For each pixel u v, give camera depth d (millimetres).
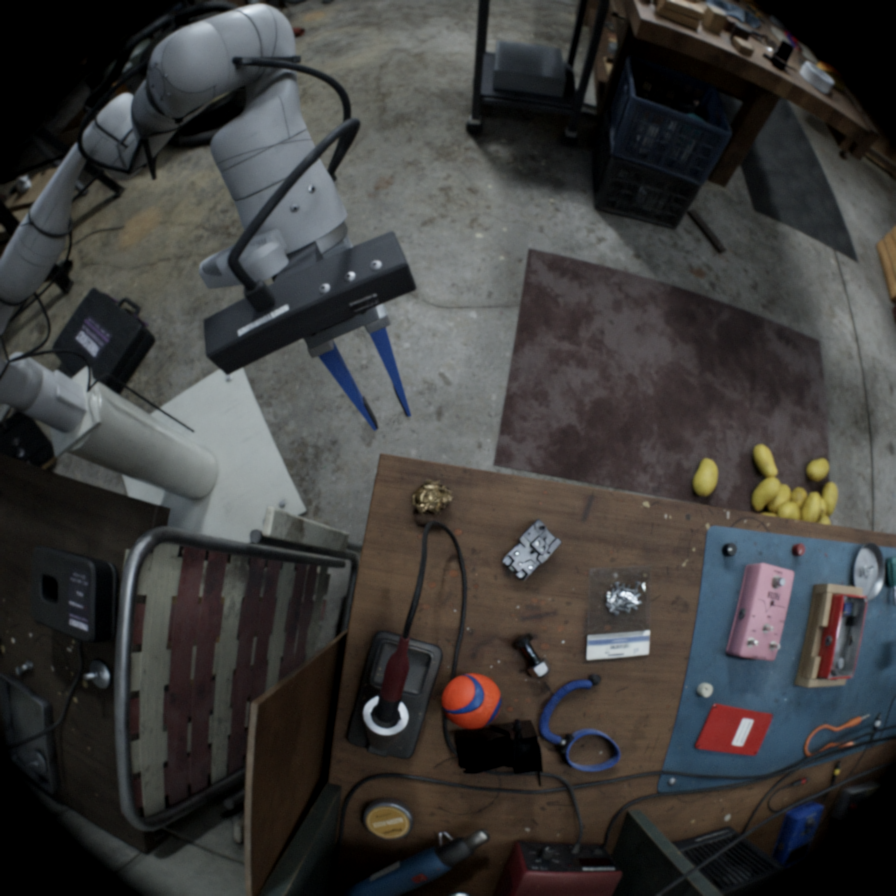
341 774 496
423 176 1613
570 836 476
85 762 433
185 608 590
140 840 408
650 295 1508
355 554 1205
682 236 1584
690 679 527
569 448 1380
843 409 1443
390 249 253
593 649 535
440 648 529
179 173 1644
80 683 465
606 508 579
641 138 1203
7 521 512
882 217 1769
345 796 488
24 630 474
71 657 473
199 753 597
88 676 435
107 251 1549
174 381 1412
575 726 517
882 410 1452
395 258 250
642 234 1575
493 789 492
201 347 1440
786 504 1243
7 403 547
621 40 1144
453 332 1459
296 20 2010
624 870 412
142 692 481
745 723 504
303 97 1755
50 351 561
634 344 1462
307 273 257
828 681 485
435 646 528
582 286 1506
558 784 497
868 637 531
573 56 1504
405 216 1563
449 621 546
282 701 316
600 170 1525
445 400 1408
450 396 1411
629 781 496
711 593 553
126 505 527
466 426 1392
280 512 694
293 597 959
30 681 455
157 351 1437
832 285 1584
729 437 1399
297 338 271
